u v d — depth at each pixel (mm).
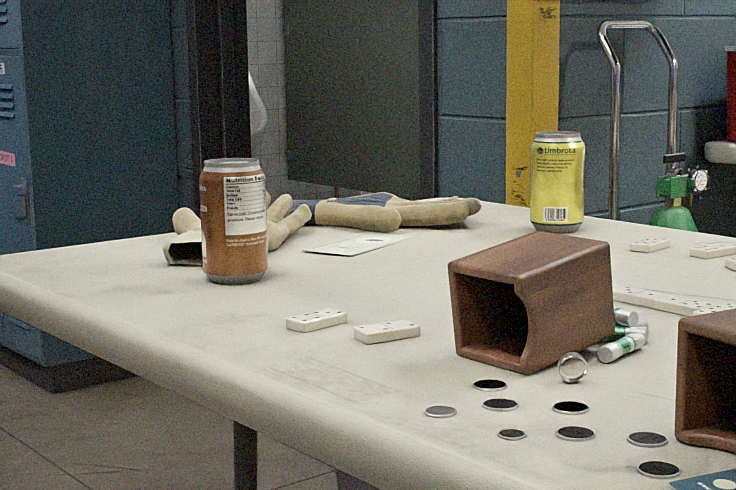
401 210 1458
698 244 1320
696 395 680
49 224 3154
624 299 1038
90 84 3175
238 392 834
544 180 1394
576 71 2302
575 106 2314
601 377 814
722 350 685
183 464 2678
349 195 5852
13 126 3159
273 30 5434
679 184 2225
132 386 3289
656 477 627
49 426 2957
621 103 2403
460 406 755
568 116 2305
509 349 854
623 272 1171
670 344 898
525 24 2220
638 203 2482
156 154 3331
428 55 2439
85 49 3152
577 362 852
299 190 5652
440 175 2474
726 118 2644
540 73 2232
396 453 696
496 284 884
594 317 858
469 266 838
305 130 5420
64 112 3138
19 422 2992
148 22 3260
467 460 659
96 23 3162
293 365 856
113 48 3204
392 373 832
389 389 794
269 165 5521
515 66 2254
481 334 880
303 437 775
